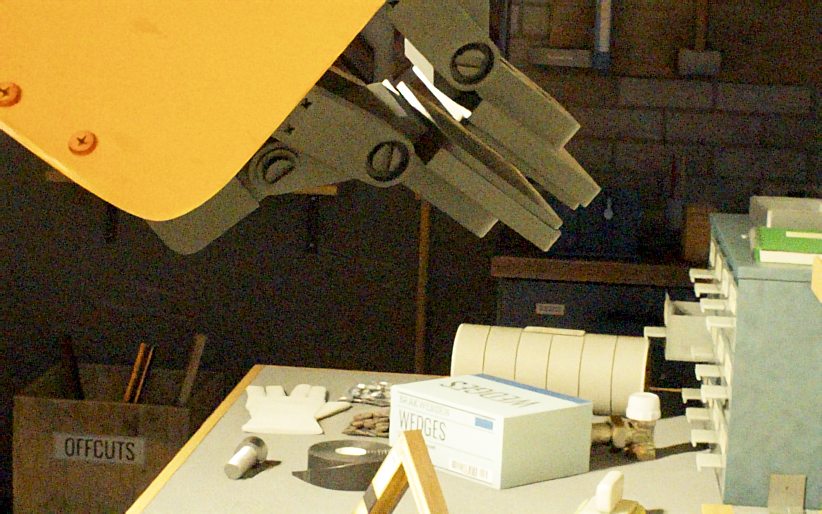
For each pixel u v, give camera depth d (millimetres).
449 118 416
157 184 361
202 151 360
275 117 363
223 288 4547
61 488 4037
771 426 1883
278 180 383
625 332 3840
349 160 382
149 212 366
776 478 1888
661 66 4356
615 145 4409
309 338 4544
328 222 4500
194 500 1845
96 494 4031
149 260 4556
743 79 4341
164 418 3993
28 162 4552
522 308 3854
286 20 351
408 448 1540
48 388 4247
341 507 1844
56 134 347
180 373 4354
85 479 4029
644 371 2232
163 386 4363
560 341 2266
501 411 1941
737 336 1874
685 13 4334
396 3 367
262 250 4525
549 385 2253
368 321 4524
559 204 3849
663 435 2189
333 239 4505
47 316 4601
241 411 2226
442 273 4491
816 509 1891
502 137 389
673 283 3788
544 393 2033
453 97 390
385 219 4486
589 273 3802
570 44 4370
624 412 2255
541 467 1964
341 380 2418
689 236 3850
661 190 4413
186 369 3954
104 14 336
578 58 4346
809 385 1874
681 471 2029
